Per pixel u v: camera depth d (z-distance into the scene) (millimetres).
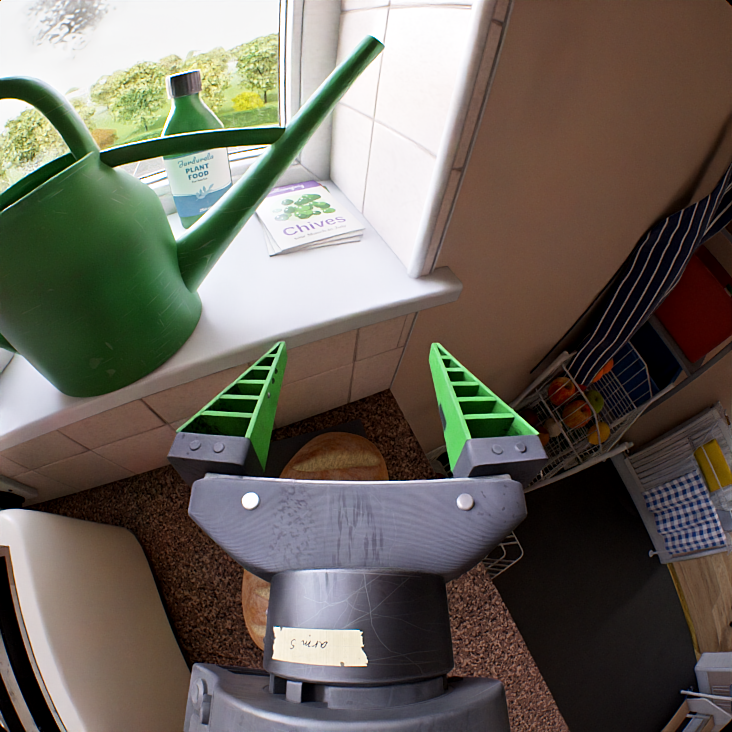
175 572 261
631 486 1215
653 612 828
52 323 104
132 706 91
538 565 1043
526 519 1161
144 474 317
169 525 290
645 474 1060
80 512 268
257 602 200
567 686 685
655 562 995
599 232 332
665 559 962
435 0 95
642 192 287
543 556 1065
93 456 240
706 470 688
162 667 156
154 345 163
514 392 1006
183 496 312
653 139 199
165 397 228
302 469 276
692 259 525
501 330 455
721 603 715
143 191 120
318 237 254
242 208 157
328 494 92
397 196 222
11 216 66
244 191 151
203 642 221
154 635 180
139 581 212
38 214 76
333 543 80
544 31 95
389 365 362
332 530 83
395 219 237
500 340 491
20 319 91
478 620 264
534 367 807
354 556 77
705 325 541
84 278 104
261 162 145
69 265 95
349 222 271
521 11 84
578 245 337
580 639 821
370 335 291
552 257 334
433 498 92
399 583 63
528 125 160
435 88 137
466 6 85
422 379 473
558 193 235
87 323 119
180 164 199
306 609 58
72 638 92
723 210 300
